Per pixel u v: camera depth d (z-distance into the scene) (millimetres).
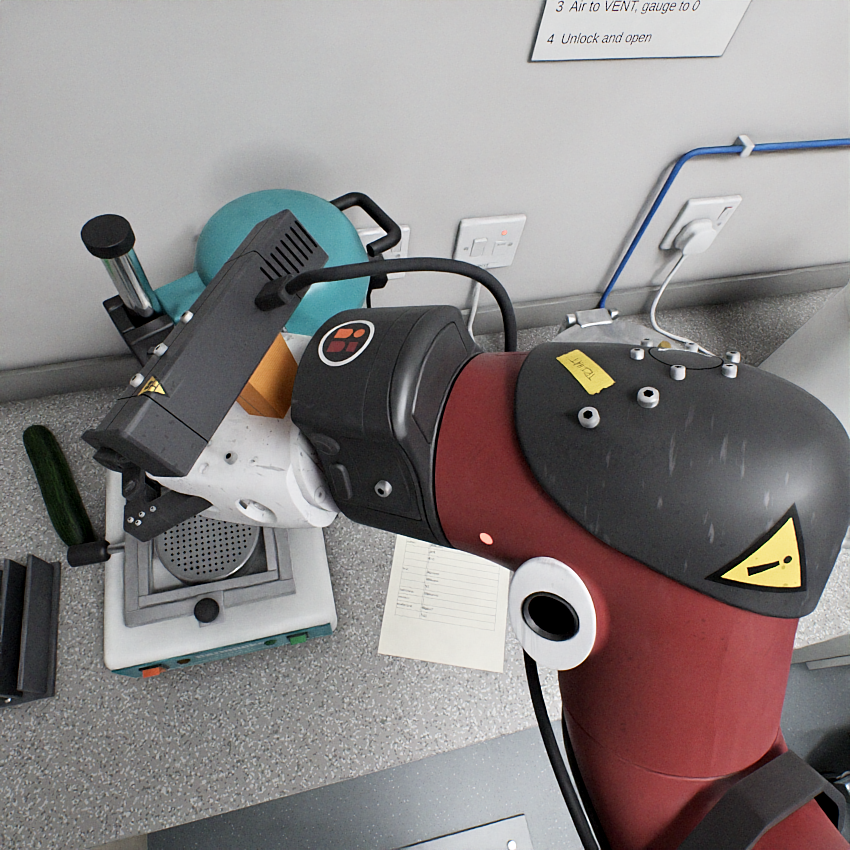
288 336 304
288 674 635
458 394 205
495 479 189
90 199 548
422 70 515
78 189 536
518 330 910
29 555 614
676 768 194
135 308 448
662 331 930
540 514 181
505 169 637
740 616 165
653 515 160
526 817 1334
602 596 183
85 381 766
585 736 216
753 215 811
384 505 220
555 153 633
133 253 413
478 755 1390
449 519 206
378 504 222
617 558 172
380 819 1306
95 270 624
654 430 163
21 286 618
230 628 563
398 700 633
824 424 161
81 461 735
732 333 951
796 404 164
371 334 203
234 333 225
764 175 742
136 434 194
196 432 210
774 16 546
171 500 279
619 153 654
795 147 685
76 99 465
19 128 474
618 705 197
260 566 596
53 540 682
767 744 198
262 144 542
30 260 592
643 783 200
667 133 644
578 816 213
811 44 583
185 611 535
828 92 644
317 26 461
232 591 549
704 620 168
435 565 712
